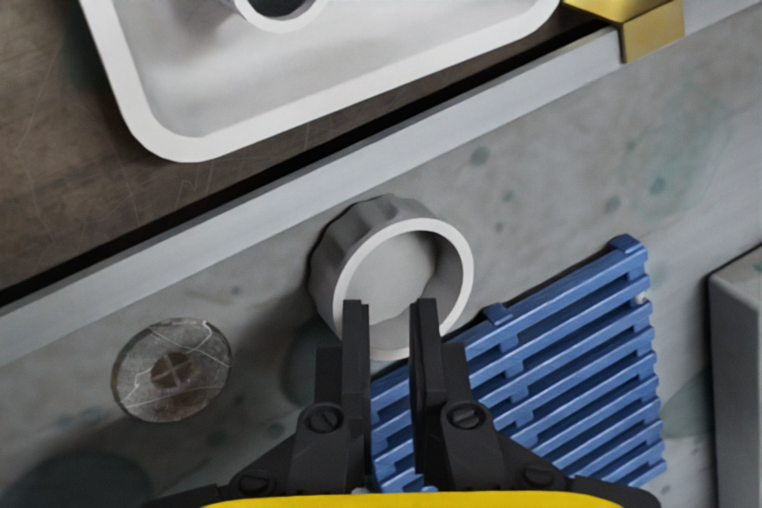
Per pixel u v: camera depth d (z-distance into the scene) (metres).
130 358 0.275
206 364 0.289
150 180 0.258
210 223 0.240
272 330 0.296
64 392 0.271
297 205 0.250
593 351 0.358
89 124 0.244
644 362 0.367
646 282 0.348
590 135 0.323
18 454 0.273
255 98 0.247
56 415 0.273
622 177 0.339
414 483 0.342
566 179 0.327
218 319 0.285
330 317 0.281
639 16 0.274
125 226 0.261
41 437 0.274
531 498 0.193
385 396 0.311
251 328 0.292
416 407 0.232
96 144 0.247
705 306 0.393
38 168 0.243
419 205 0.290
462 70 0.290
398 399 0.325
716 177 0.362
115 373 0.275
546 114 0.310
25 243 0.249
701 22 0.289
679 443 0.427
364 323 0.250
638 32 0.276
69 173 0.247
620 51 0.279
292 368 0.306
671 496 0.443
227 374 0.293
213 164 0.265
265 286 0.288
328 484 0.205
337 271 0.274
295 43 0.257
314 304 0.299
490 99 0.265
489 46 0.264
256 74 0.253
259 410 0.307
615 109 0.323
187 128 0.238
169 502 0.211
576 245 0.343
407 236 0.299
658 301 0.378
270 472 0.215
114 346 0.273
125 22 0.230
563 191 0.328
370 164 0.255
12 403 0.265
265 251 0.283
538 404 0.349
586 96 0.315
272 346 0.299
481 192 0.312
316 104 0.247
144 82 0.238
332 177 0.251
